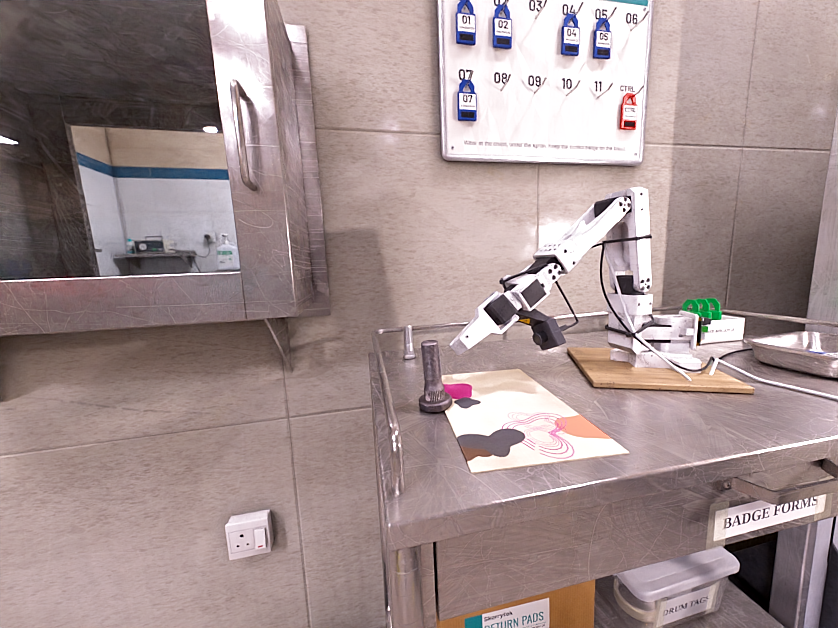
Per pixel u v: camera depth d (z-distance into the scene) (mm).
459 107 681
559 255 413
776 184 921
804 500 353
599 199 809
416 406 404
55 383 617
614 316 496
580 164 785
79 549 665
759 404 378
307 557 773
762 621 690
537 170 764
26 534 642
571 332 845
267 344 688
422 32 670
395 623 240
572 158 764
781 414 354
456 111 692
